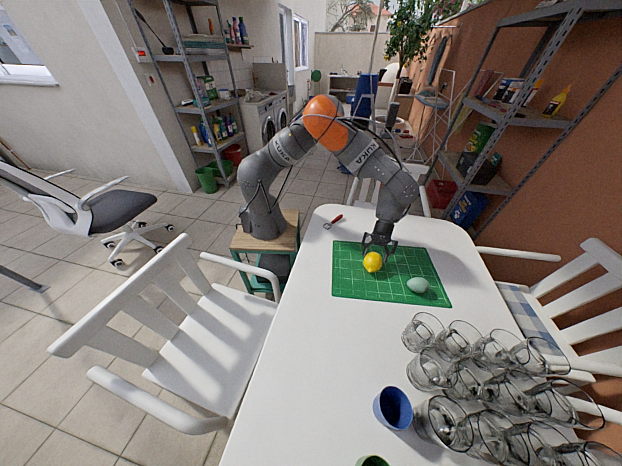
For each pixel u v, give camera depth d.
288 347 0.597
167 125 2.050
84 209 1.221
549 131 1.353
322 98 0.613
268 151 0.807
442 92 3.358
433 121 3.543
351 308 0.691
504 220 1.604
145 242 1.716
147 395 0.562
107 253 1.775
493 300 0.721
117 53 1.611
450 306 0.699
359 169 0.697
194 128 2.254
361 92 4.197
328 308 0.690
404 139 4.285
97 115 2.071
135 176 2.583
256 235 1.091
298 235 1.460
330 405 0.500
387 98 6.367
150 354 0.777
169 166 2.322
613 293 0.913
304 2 5.148
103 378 0.579
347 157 0.685
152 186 2.639
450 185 2.357
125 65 1.661
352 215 1.090
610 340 0.897
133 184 2.693
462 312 0.686
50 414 0.989
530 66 1.599
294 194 2.558
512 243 1.493
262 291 1.377
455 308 0.697
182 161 2.303
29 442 0.918
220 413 0.694
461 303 0.711
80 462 0.875
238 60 2.974
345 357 0.580
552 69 1.410
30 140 2.587
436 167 3.081
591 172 1.076
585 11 1.133
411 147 3.812
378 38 6.189
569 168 1.189
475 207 1.743
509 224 1.549
